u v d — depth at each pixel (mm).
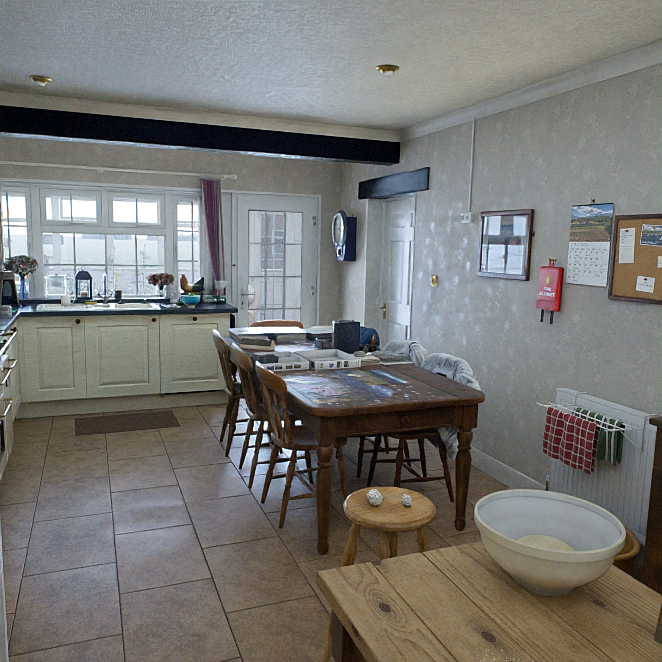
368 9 2474
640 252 2960
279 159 6163
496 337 4053
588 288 3291
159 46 3014
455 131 4425
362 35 2784
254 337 4635
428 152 4783
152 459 4283
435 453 4548
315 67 3309
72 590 2671
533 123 3653
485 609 1162
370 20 2595
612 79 3098
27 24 2746
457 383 3437
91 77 3629
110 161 5595
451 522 3418
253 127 4728
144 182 5727
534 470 3743
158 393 5490
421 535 2043
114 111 4350
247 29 2742
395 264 5766
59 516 3375
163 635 2383
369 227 5876
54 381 5158
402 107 4221
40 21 2704
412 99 3979
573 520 1344
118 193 5829
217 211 5933
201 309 5494
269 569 2882
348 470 4165
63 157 5450
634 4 2359
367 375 3580
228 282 6012
